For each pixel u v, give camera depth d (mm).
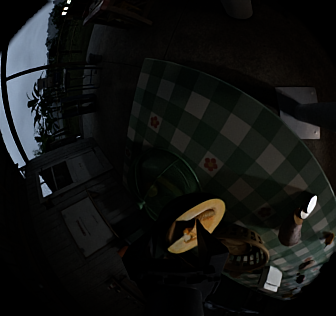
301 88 330
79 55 2811
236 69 643
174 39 812
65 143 4380
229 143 267
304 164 138
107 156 2920
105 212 1972
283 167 183
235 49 557
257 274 276
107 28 1288
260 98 620
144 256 95
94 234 1561
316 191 111
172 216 137
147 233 128
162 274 68
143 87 380
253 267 219
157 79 331
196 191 390
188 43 762
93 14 393
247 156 244
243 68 603
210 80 236
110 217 1940
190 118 314
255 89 618
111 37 1326
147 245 106
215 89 239
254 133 216
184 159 379
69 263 929
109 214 1975
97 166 2663
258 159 226
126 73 1426
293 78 352
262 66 492
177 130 357
